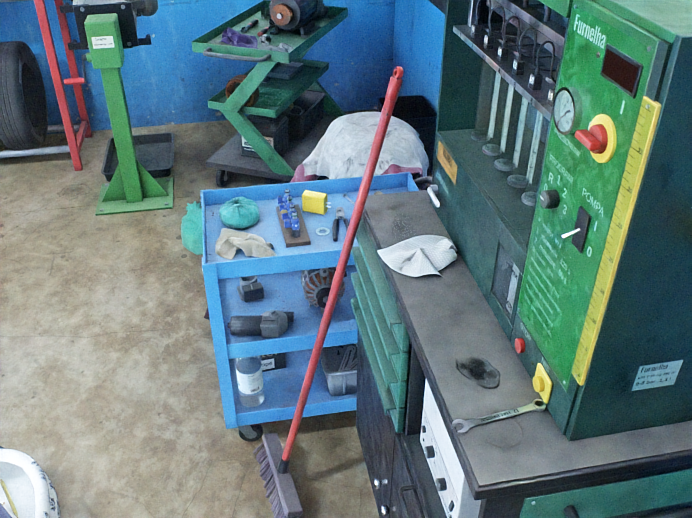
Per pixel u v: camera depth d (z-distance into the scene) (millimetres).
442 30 3296
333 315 2108
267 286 2230
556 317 1026
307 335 1956
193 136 4130
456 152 1429
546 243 1034
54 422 2273
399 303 1332
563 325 1006
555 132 968
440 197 1544
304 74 3747
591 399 990
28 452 2169
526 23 1179
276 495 1977
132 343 2599
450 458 1246
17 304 2794
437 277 1386
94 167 3800
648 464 1015
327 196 2142
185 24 3950
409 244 1475
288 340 1953
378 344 1527
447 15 1372
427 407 1376
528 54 1247
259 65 3098
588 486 1029
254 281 2155
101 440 2212
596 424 1026
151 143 4039
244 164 3475
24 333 2645
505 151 1434
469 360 1186
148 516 1980
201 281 2924
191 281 2924
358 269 1633
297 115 3615
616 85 798
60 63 3943
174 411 2317
